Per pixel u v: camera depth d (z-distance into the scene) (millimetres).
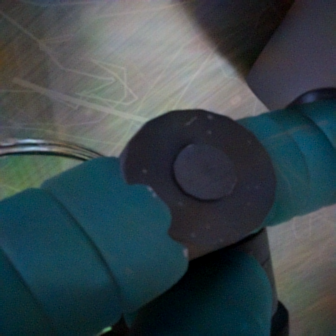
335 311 246
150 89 110
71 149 108
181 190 50
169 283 51
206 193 50
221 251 69
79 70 101
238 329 55
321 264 203
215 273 63
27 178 117
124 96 109
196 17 101
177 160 51
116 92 108
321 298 229
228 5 101
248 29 107
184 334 52
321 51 85
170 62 107
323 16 84
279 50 92
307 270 202
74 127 111
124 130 116
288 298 217
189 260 62
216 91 117
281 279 201
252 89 97
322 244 190
